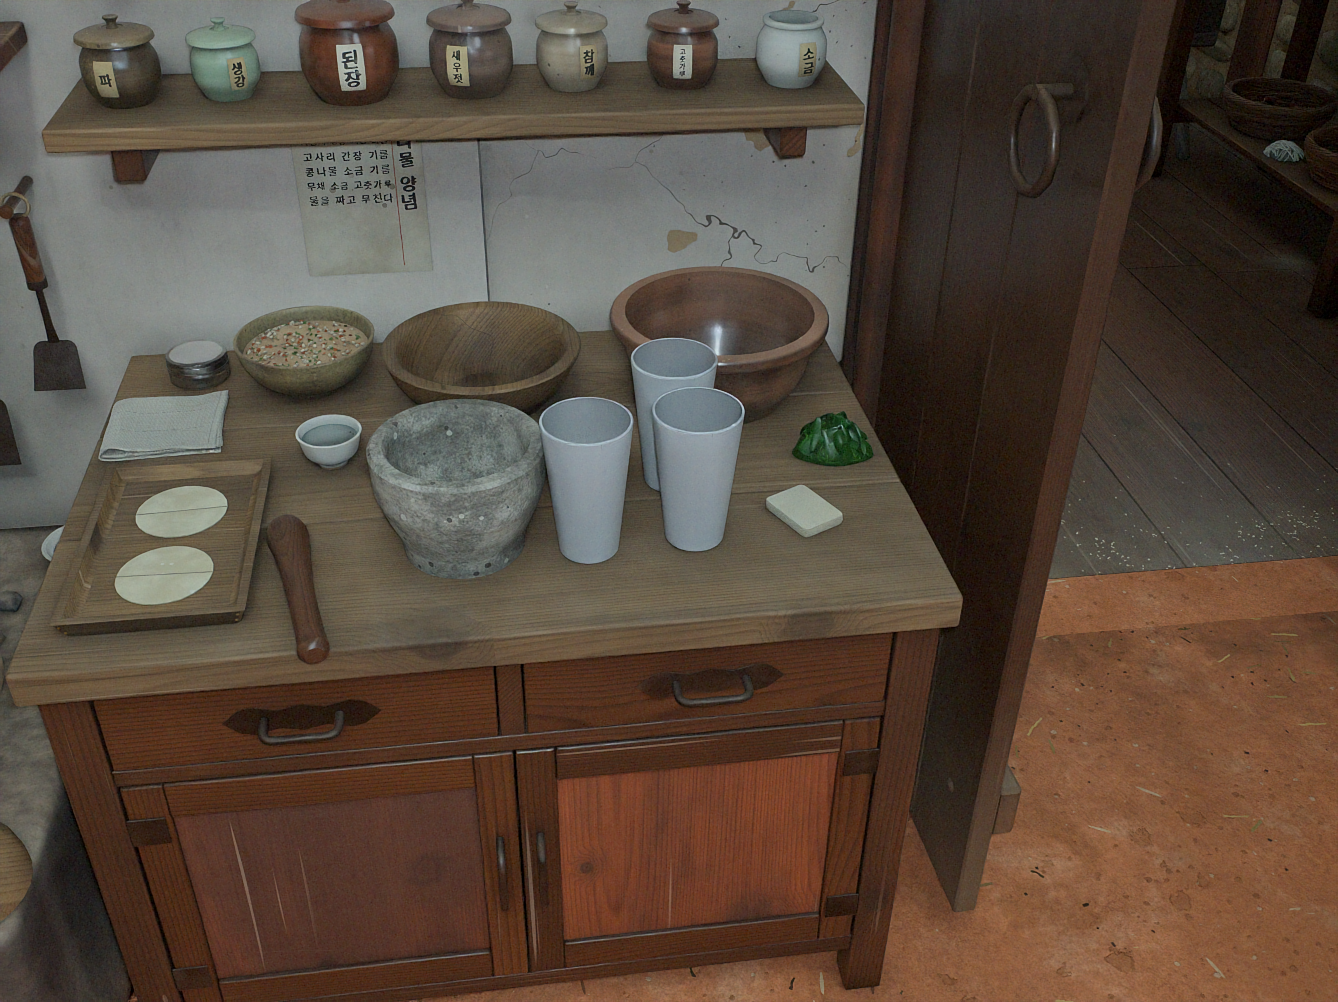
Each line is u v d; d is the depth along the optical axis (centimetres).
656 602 125.8
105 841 130.6
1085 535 242.8
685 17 142.7
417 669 122.2
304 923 142.6
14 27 141.8
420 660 121.7
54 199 155.3
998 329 138.9
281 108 139.2
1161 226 365.0
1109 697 206.8
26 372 166.8
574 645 123.3
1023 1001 161.4
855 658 131.8
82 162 153.4
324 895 140.6
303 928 143.0
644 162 164.8
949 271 151.0
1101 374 293.9
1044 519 134.3
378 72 138.0
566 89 145.0
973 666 154.2
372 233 163.1
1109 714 203.6
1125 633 219.7
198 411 152.7
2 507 177.0
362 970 147.4
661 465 128.0
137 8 145.1
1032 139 127.3
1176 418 278.4
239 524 133.8
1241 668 212.9
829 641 130.0
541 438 127.2
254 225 160.5
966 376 148.9
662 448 126.2
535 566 130.2
